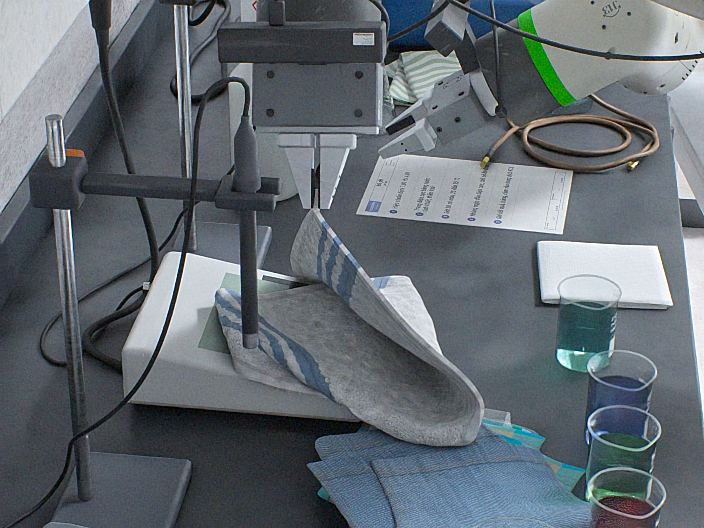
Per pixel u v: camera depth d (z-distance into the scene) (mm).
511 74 1633
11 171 1588
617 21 1593
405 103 1924
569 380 1428
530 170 1782
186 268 1466
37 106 1658
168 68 2018
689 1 1167
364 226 1669
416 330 1449
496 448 1307
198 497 1281
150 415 1377
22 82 583
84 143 1768
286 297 1448
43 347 1460
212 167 1782
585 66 1615
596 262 1593
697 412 1388
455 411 1342
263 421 1371
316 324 1416
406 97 1931
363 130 1320
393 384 1378
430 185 1749
